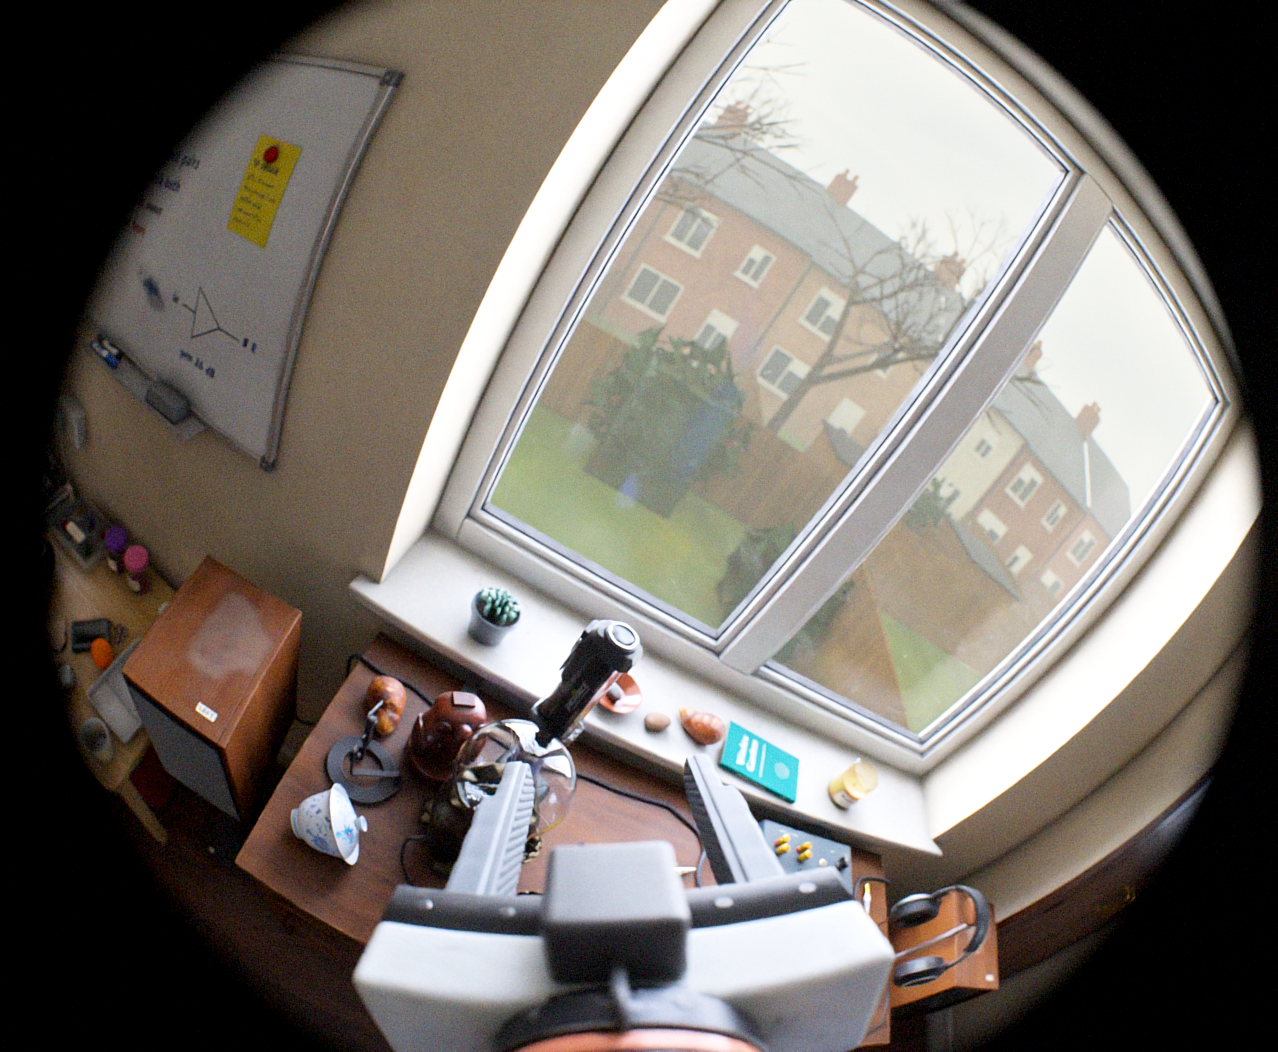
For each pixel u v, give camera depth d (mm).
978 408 706
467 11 371
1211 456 624
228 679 533
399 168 482
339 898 461
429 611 807
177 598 548
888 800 1010
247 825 858
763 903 123
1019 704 959
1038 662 918
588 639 558
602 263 705
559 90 429
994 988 673
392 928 104
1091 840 789
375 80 409
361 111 431
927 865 1039
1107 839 745
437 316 573
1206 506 633
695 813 232
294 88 403
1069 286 590
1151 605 715
